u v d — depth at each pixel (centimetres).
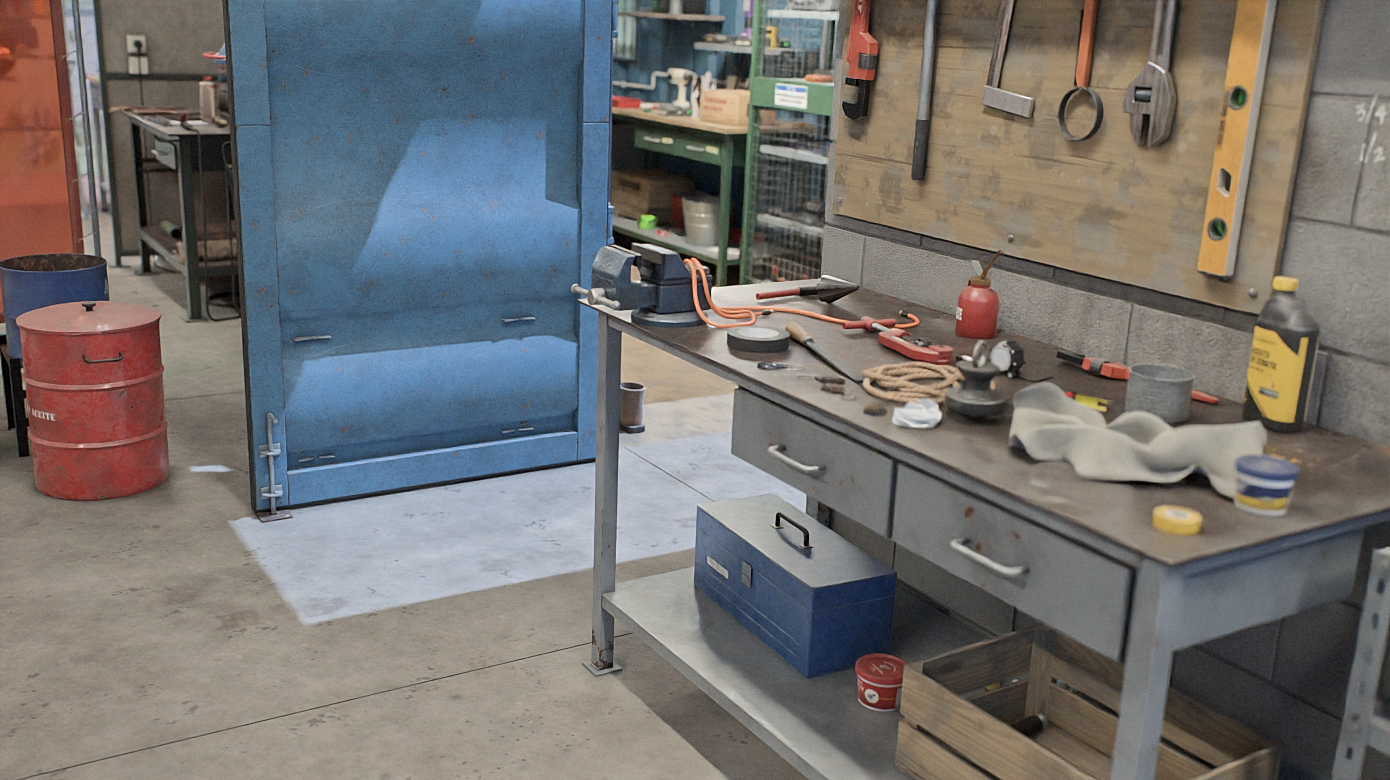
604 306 287.4
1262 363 218.1
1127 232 248.9
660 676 312.6
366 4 376.9
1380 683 218.5
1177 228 239.5
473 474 431.8
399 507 408.8
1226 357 235.9
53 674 303.5
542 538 389.7
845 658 276.0
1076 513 178.0
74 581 350.3
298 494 402.5
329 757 274.6
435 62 393.3
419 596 349.0
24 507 397.7
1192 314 241.5
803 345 261.0
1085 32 249.5
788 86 660.2
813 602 268.1
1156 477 190.5
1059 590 184.0
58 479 402.9
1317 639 227.2
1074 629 182.5
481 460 432.1
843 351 257.7
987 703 252.0
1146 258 245.9
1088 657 247.7
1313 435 216.6
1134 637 174.0
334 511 403.6
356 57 380.0
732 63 791.0
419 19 385.8
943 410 221.8
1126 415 198.3
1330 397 220.2
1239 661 240.9
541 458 443.6
